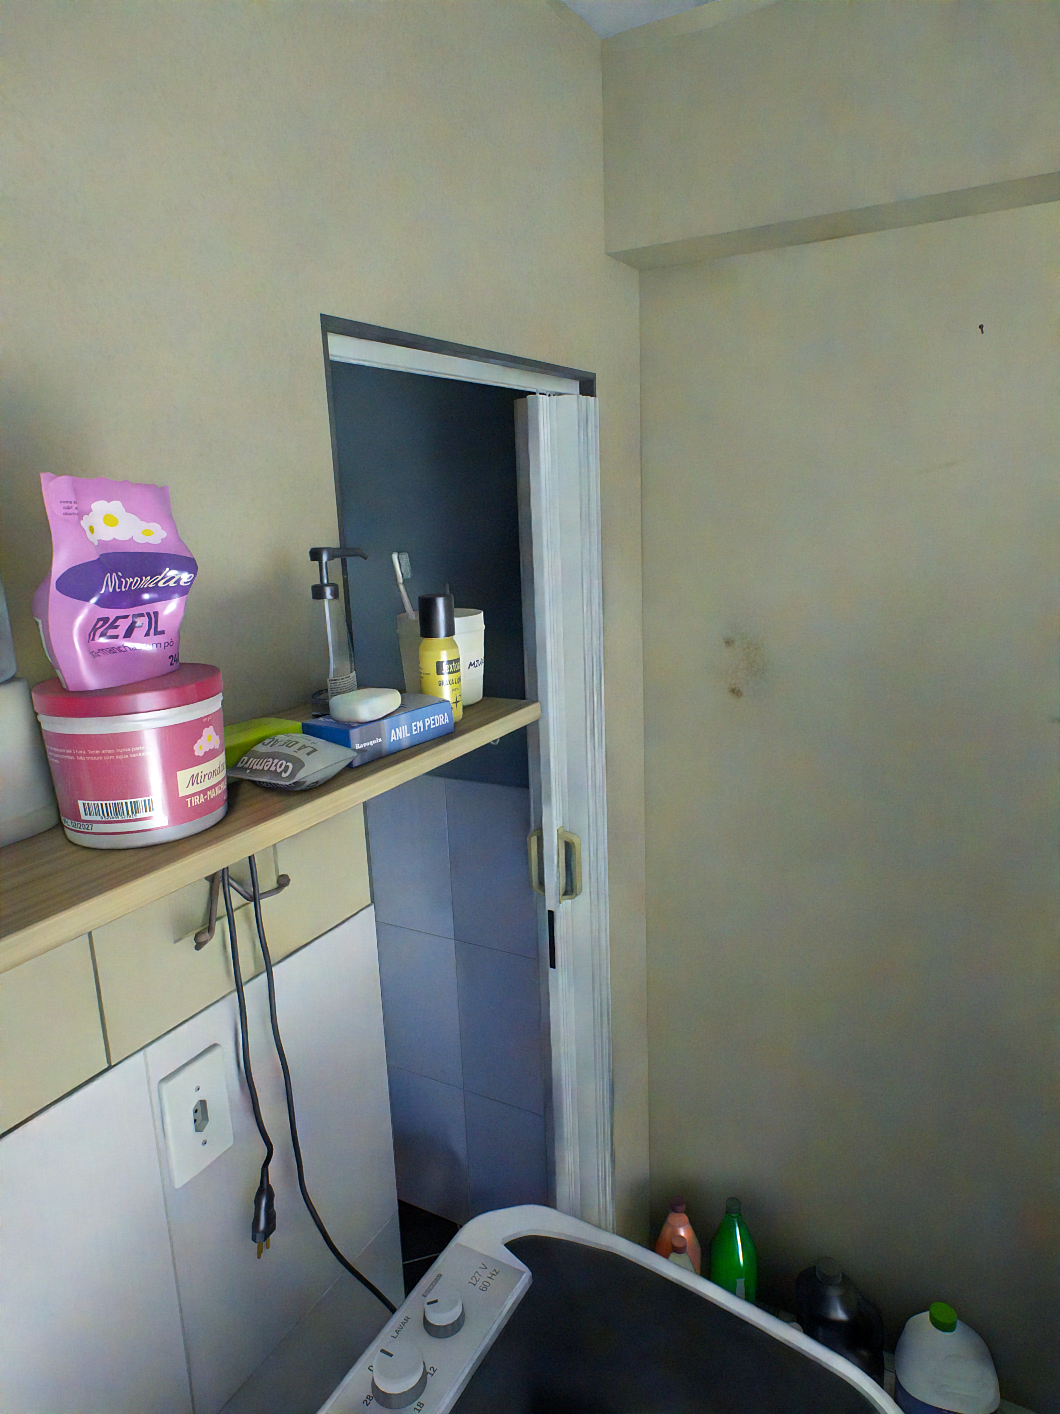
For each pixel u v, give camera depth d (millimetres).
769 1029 1973
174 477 869
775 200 1470
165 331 850
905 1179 1898
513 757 1992
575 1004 1821
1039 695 1587
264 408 960
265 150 938
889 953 1811
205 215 879
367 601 2097
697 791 1935
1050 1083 1717
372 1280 1235
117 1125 862
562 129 1463
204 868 614
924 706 1680
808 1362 882
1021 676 1595
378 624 2096
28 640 759
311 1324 1131
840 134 1408
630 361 1759
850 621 1711
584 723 1681
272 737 739
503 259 1339
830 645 1737
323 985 1100
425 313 1187
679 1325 884
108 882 564
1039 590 1554
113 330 804
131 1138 876
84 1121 831
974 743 1653
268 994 1020
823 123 1416
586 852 1738
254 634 971
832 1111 1944
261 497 965
